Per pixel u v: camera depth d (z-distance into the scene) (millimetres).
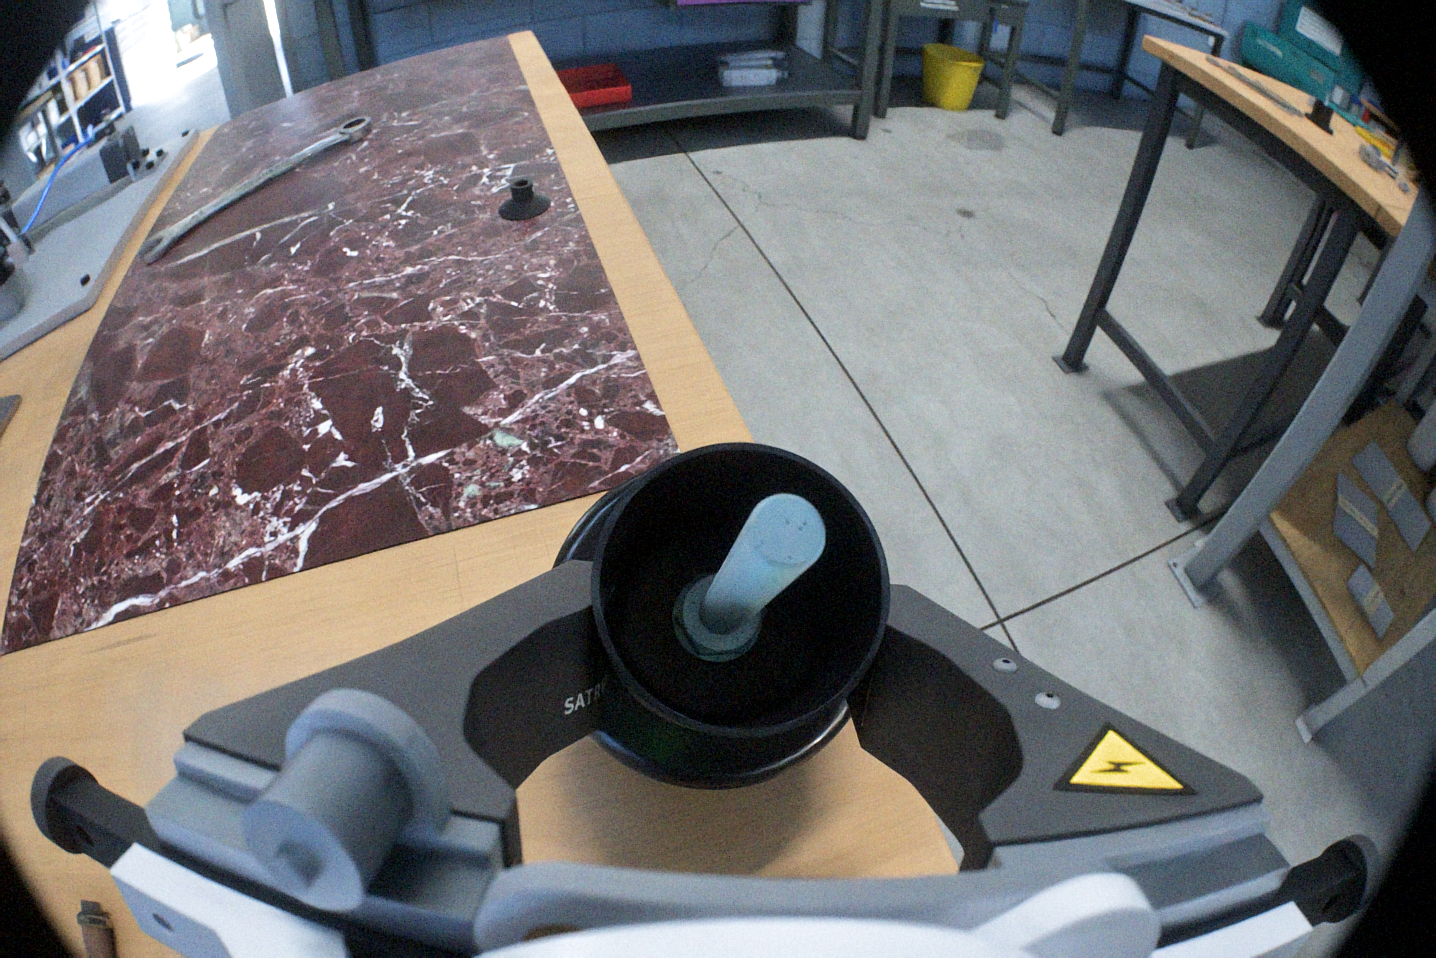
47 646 192
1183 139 2936
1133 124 2928
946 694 104
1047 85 3123
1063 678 1111
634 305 309
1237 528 1063
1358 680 842
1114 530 1304
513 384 277
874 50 2077
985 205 2103
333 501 241
